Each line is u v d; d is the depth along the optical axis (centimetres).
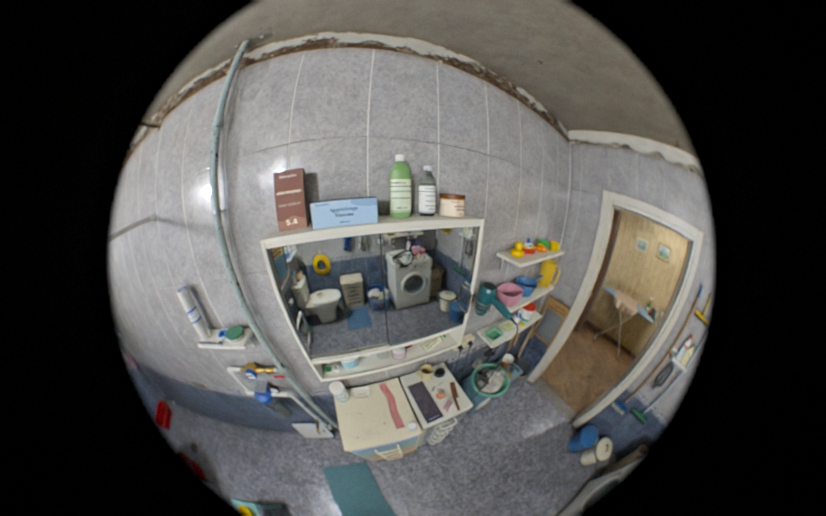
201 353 38.9
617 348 130.3
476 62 42.1
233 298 44.2
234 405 56.1
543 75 34.4
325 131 40.0
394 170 45.5
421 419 67.3
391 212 50.8
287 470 45.5
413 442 67.9
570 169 91.3
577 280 103.6
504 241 84.6
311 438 88.2
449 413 69.8
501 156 65.3
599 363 126.7
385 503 39.5
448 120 51.5
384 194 54.9
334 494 38.9
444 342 79.2
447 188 62.1
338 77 32.5
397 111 44.8
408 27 23.7
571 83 28.6
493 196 71.5
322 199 48.0
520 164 70.9
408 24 22.0
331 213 40.0
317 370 53.7
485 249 81.0
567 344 181.6
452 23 19.7
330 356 53.9
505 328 101.4
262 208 40.8
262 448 54.4
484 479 55.9
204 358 40.2
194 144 17.2
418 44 32.8
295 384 62.3
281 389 67.2
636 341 97.1
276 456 54.3
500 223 78.9
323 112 36.9
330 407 87.3
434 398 79.4
